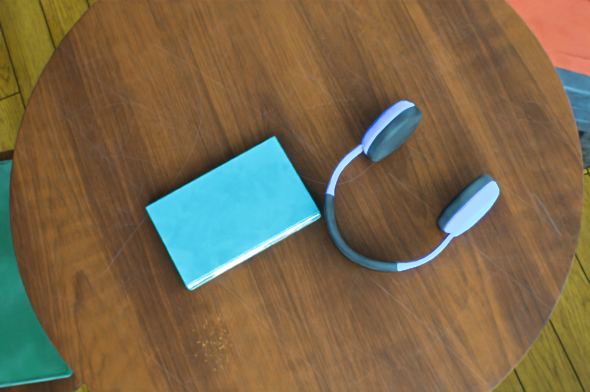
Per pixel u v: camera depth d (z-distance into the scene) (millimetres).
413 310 896
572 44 1241
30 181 979
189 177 964
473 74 976
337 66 993
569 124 947
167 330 911
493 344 878
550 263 900
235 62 1005
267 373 888
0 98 1847
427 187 938
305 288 913
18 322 1204
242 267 926
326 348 891
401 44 995
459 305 894
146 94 1001
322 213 938
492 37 989
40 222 962
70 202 966
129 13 1039
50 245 952
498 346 877
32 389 1188
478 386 866
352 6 1016
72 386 1185
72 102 1006
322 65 995
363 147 917
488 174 937
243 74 999
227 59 1007
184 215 927
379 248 921
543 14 1256
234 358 896
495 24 994
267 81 994
